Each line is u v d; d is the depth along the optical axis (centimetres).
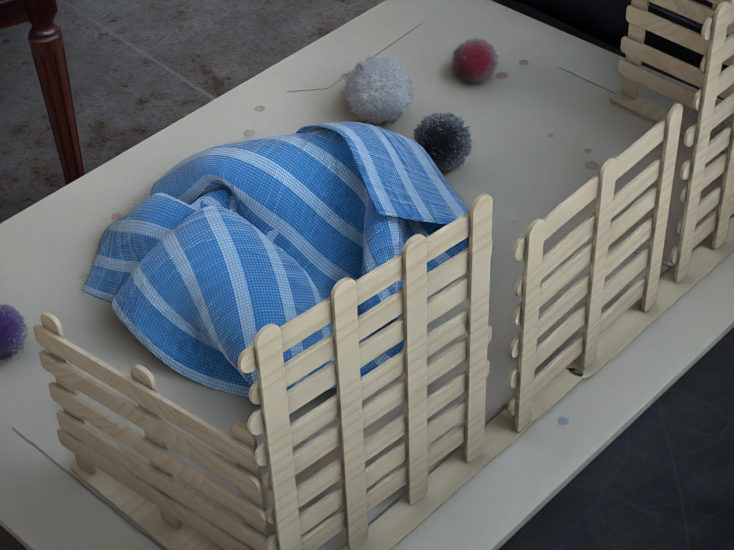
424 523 57.0
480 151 75.9
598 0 85.5
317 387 49.1
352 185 69.5
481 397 57.0
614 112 78.2
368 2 251.9
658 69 82.3
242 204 68.6
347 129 68.7
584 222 56.9
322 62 83.0
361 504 54.7
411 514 57.1
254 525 52.4
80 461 59.2
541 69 81.7
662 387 62.3
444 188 69.2
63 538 57.0
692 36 73.2
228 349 61.4
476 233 50.8
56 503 58.4
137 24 248.7
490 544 56.1
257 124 78.4
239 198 68.5
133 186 74.5
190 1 254.1
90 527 57.4
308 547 54.0
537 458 59.4
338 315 47.5
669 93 76.3
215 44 242.9
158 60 239.7
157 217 66.6
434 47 83.8
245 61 238.6
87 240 71.3
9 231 72.0
